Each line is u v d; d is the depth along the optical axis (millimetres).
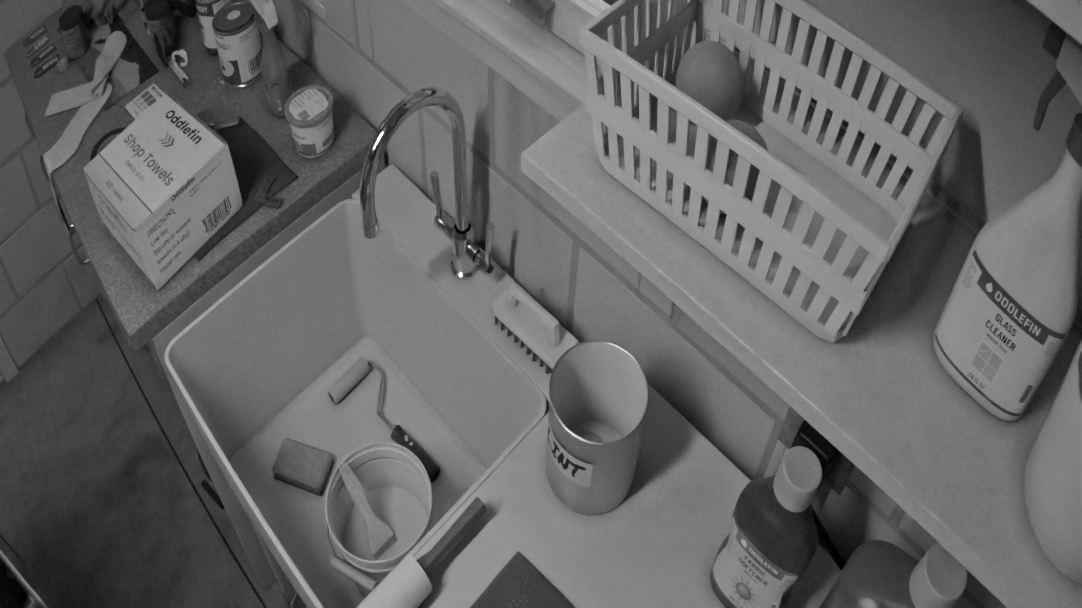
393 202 1511
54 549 1933
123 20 1815
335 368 1674
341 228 1531
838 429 583
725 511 1083
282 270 1450
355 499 1329
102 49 1738
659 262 669
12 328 2189
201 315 1337
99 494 2052
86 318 2410
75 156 1513
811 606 1004
